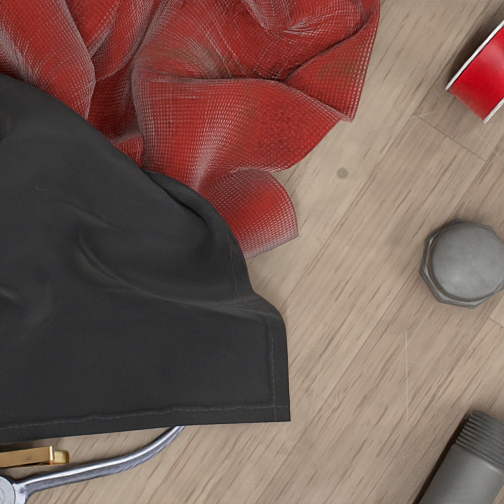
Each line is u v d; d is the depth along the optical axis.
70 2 0.605
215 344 0.623
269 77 0.629
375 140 0.633
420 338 0.626
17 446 0.623
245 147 0.613
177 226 0.584
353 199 0.631
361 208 0.630
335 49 0.617
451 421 0.622
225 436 0.623
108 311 0.626
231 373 0.621
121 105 0.626
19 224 0.580
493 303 0.627
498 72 0.586
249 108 0.606
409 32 0.637
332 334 0.626
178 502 0.620
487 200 0.630
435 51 0.636
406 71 0.635
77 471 0.613
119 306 0.625
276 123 0.605
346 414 0.623
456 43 0.636
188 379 0.618
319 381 0.624
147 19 0.622
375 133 0.633
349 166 0.632
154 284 0.584
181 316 0.625
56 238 0.603
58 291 0.623
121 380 0.622
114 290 0.620
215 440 0.623
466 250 0.605
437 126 0.633
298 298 0.627
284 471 0.621
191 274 0.582
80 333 0.625
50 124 0.552
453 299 0.612
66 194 0.582
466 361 0.625
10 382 0.622
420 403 0.623
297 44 0.624
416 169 0.632
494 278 0.606
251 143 0.611
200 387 0.617
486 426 0.598
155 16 0.621
